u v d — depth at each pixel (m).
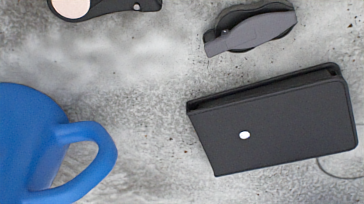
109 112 0.382
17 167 0.318
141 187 0.433
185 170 0.419
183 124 0.388
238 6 0.319
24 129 0.339
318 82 0.334
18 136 0.332
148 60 0.352
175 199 0.441
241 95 0.356
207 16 0.329
